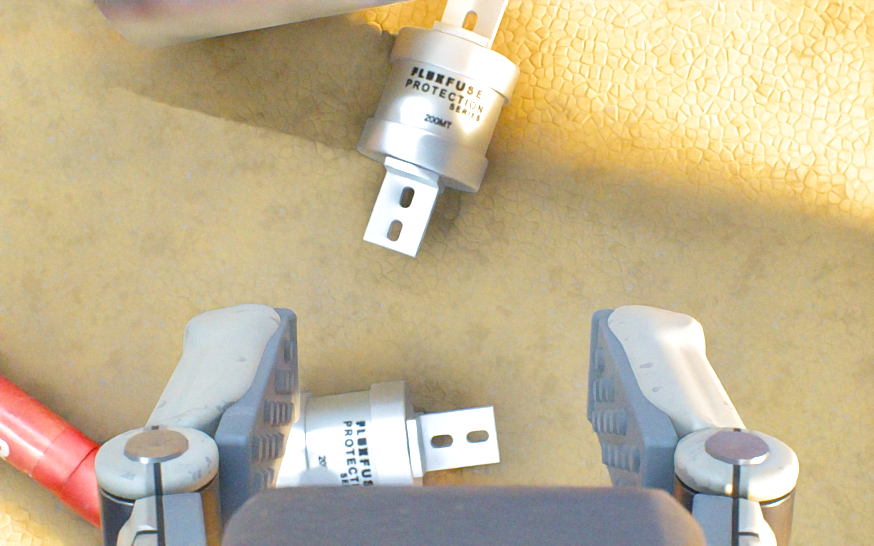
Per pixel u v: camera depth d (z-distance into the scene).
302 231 0.314
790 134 0.309
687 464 0.127
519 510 0.061
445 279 0.311
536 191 0.311
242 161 0.315
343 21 0.315
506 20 0.313
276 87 0.315
